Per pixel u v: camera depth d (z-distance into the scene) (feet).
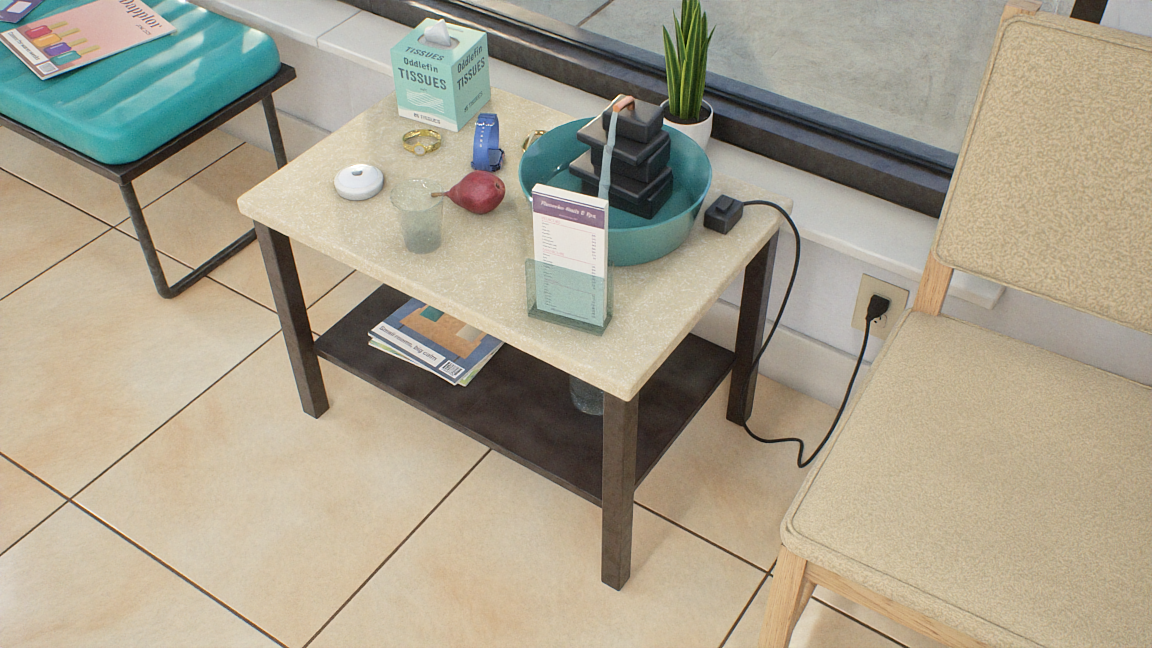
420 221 5.601
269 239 5.865
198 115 6.954
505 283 5.267
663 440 5.987
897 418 4.723
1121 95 4.223
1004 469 4.551
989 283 5.640
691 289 5.231
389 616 5.876
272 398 6.975
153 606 5.931
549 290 5.002
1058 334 5.703
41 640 5.798
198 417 6.867
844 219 6.010
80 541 6.228
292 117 8.391
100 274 7.811
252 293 7.665
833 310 6.487
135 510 6.373
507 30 7.124
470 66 6.055
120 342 7.334
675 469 6.558
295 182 5.834
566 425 6.066
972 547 4.258
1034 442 4.657
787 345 6.794
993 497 4.448
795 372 6.894
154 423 6.837
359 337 6.558
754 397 6.958
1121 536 4.284
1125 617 4.060
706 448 6.669
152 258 7.300
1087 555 4.233
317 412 6.811
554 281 4.952
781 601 4.690
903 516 4.365
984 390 4.826
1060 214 4.583
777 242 5.891
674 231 5.245
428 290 5.239
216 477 6.537
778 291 6.646
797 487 6.460
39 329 7.424
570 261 4.833
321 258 7.923
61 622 5.870
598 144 5.320
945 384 4.849
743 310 6.179
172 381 7.084
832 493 4.462
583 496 5.775
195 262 7.898
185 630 5.828
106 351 7.276
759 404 6.917
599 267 4.791
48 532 6.273
